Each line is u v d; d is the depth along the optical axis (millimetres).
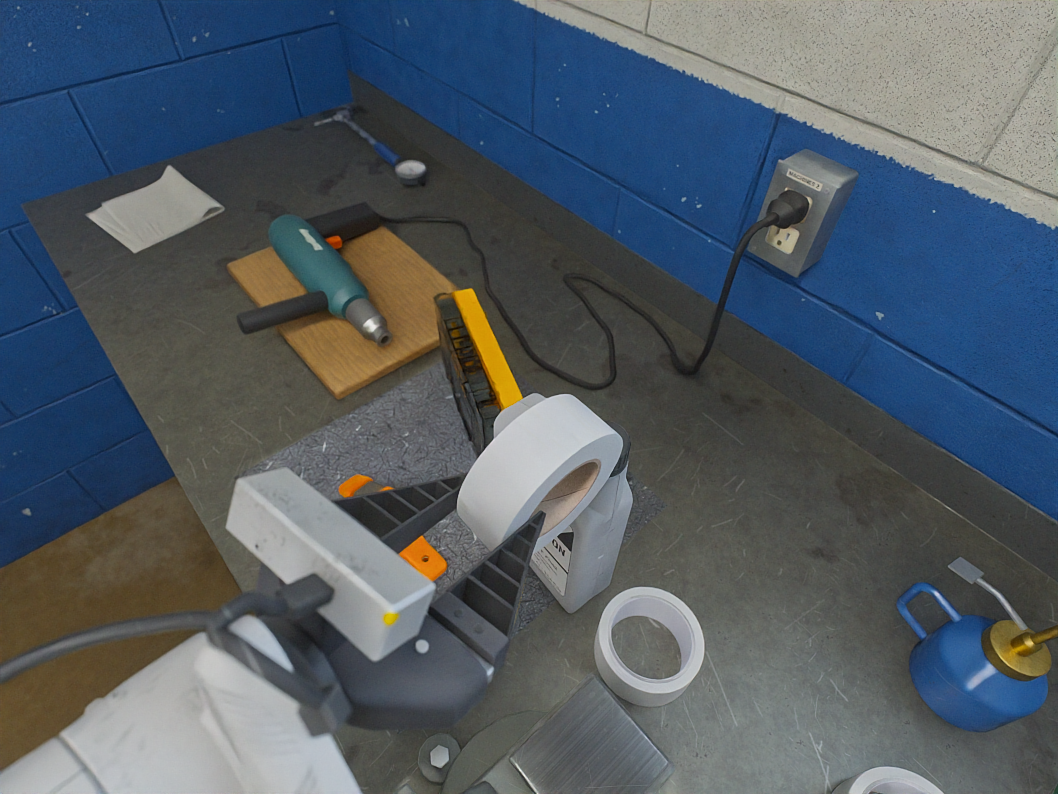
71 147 1145
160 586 1545
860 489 757
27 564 1576
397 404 829
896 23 553
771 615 652
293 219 949
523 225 1114
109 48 1096
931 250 624
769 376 860
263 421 809
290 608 210
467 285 1000
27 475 1468
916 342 682
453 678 263
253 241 1067
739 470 772
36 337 1299
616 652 623
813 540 710
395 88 1272
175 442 784
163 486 1736
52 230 1076
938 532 720
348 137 1317
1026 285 574
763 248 718
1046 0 472
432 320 915
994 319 610
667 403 843
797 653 626
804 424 823
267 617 260
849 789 512
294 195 1165
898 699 599
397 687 255
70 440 1487
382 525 342
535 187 1072
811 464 781
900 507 742
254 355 887
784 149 691
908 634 641
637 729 471
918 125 579
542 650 623
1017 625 527
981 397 656
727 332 880
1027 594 672
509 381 683
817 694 601
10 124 1068
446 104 1158
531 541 358
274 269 987
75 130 1133
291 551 235
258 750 187
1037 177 529
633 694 573
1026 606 664
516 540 344
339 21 1316
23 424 1390
